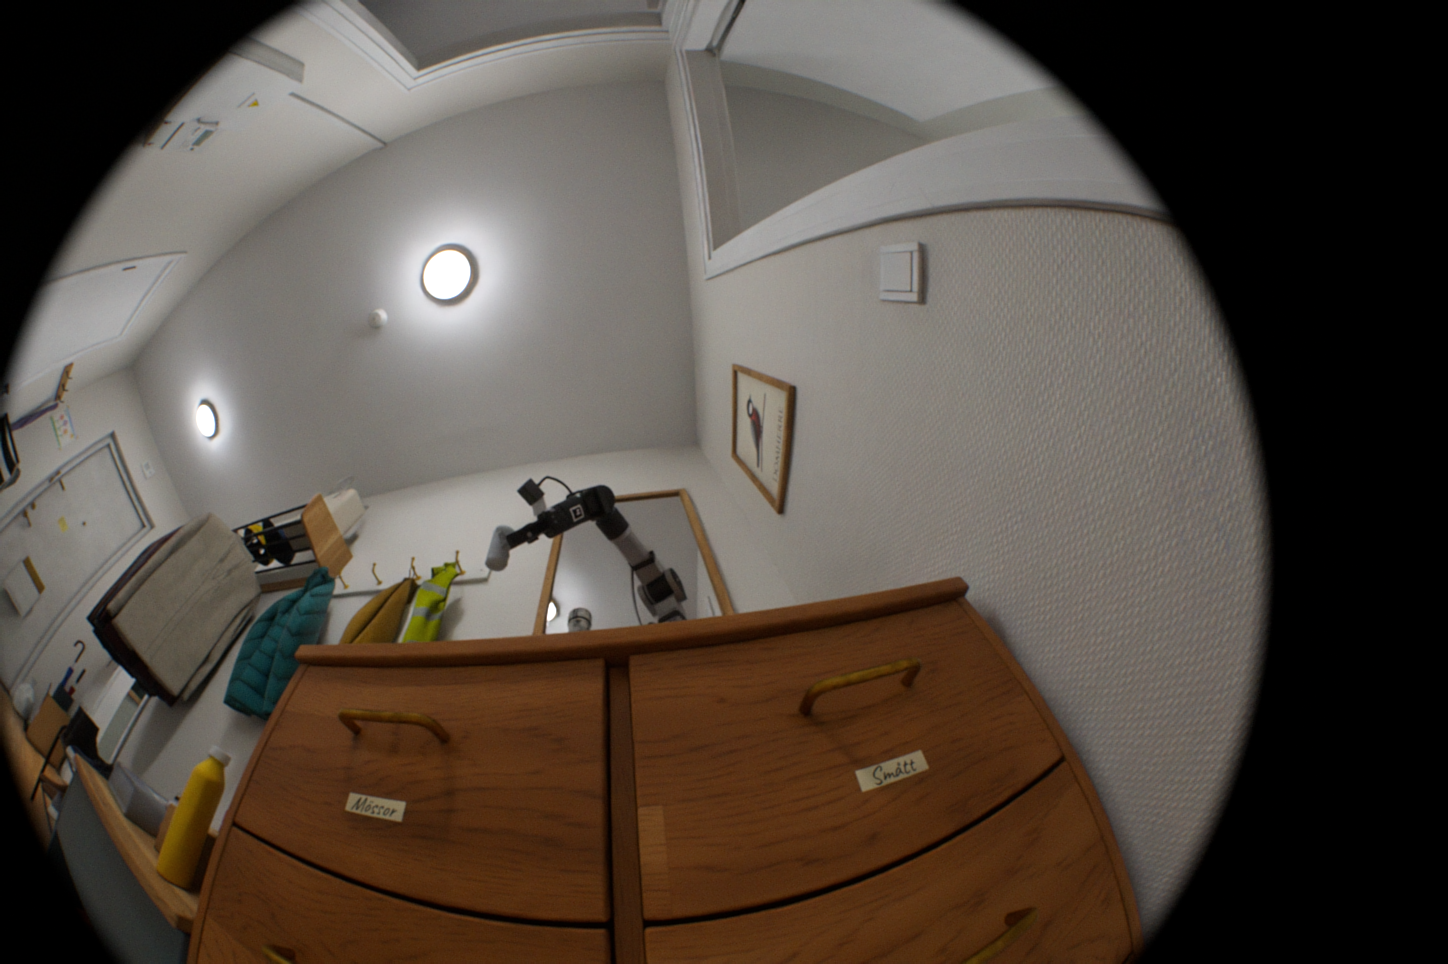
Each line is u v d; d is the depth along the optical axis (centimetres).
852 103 60.9
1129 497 9.9
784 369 73.6
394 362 151.7
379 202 97.6
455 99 63.1
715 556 106.9
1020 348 17.9
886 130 70.0
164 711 62.1
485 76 53.3
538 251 127.7
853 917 11.9
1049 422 17.2
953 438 31.1
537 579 107.4
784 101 72.5
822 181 100.4
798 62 37.3
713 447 155.8
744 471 112.8
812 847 16.1
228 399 139.5
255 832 15.6
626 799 22.4
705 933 13.3
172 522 164.8
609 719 31.0
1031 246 10.9
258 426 156.3
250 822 16.2
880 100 42.6
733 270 86.6
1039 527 20.7
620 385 170.2
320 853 15.9
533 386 168.0
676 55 47.5
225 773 50.8
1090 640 14.5
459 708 27.5
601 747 24.0
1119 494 10.9
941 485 34.8
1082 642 15.4
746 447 110.3
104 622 35.7
